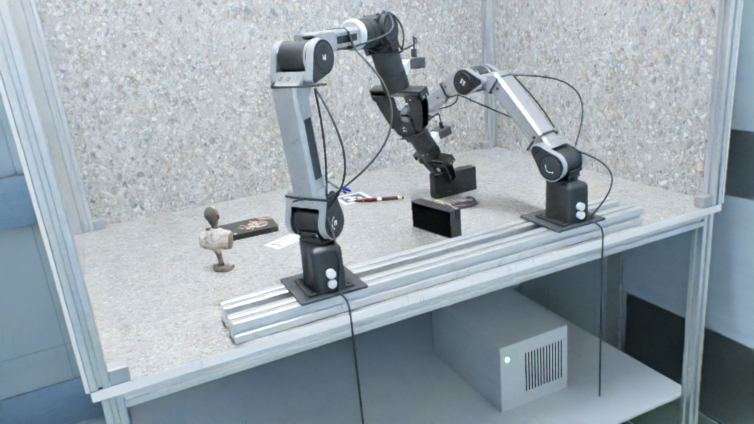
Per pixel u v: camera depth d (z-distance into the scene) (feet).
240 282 4.280
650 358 6.801
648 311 6.675
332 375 6.269
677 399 5.588
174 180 6.016
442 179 5.649
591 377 5.842
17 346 6.076
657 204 4.999
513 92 4.441
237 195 6.320
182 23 5.699
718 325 5.931
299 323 3.593
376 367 6.332
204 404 6.006
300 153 3.426
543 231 4.327
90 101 5.538
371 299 3.764
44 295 6.064
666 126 5.191
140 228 5.671
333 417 5.620
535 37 6.414
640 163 5.521
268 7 5.989
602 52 5.645
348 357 6.565
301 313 3.608
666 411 6.435
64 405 6.359
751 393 5.774
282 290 3.772
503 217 5.042
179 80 5.809
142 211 5.962
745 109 5.231
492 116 7.327
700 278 5.059
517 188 5.765
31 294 6.012
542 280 8.253
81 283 2.987
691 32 4.806
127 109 5.682
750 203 5.371
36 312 6.072
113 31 5.479
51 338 6.192
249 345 3.448
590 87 5.867
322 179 3.552
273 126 6.301
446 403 5.661
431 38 6.814
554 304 8.133
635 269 6.715
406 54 6.733
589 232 4.417
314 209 3.582
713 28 4.639
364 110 6.686
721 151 4.749
